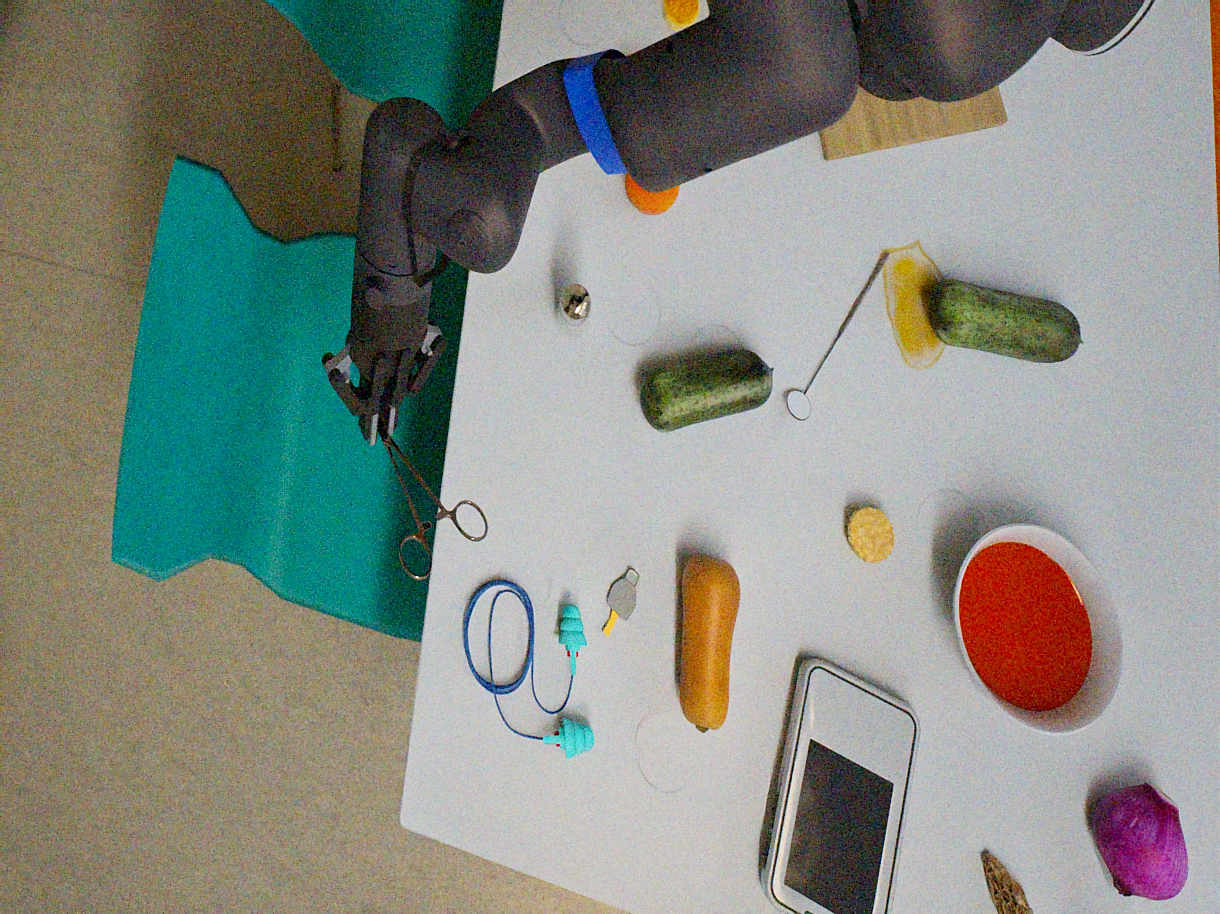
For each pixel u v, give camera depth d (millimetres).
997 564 1017
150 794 1835
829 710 1016
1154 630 1001
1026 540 1011
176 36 2211
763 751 1041
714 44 701
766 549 1087
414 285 893
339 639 1837
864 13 688
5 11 2315
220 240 1369
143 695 1880
